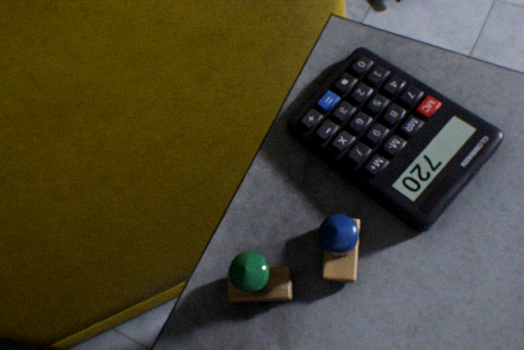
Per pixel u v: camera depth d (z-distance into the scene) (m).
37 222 0.842
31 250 0.905
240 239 0.463
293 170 0.477
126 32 0.599
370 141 0.456
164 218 0.997
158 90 0.699
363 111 0.469
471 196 0.444
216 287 0.452
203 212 1.040
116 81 0.656
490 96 0.471
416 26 1.550
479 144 0.437
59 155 0.729
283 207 0.467
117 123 0.721
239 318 0.440
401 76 0.475
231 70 0.724
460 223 0.438
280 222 0.462
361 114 0.466
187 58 0.671
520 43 1.479
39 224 0.849
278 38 0.708
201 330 0.442
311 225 0.457
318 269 0.443
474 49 1.495
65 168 0.757
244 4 0.634
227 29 0.657
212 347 0.436
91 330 1.332
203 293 0.452
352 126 0.463
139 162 0.817
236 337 0.435
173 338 0.443
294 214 0.463
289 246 0.454
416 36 1.539
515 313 0.408
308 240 0.453
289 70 0.774
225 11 0.631
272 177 0.478
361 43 0.510
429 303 0.421
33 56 0.576
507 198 0.438
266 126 0.874
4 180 0.727
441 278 0.425
